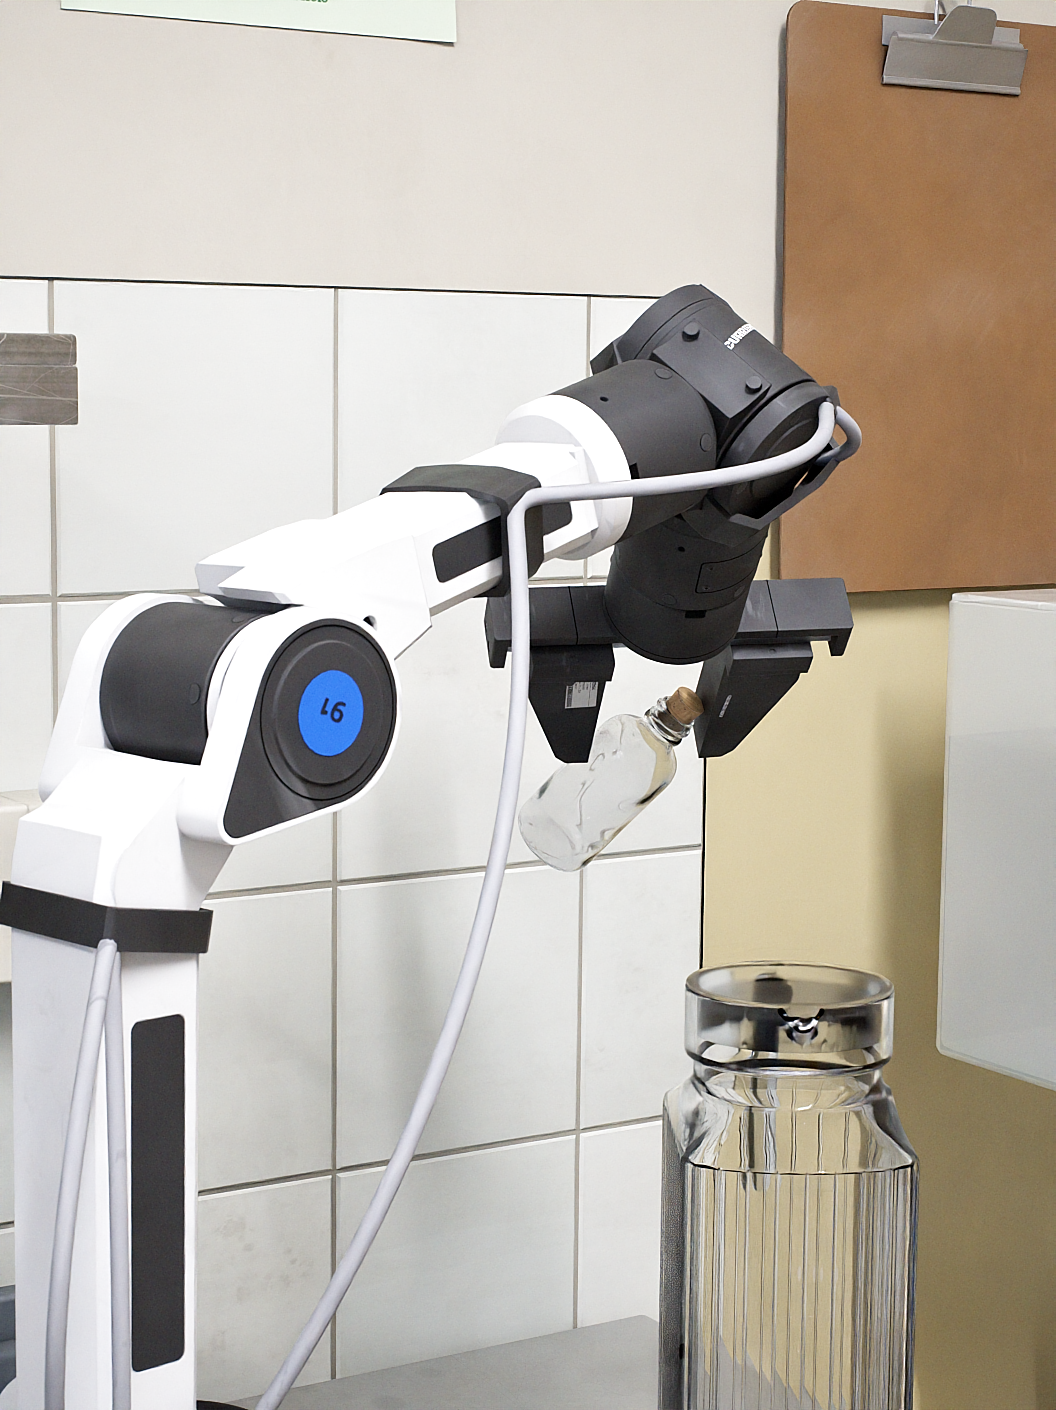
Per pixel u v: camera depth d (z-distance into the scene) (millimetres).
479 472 909
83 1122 756
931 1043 1606
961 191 1531
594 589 1118
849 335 1498
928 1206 1619
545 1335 1450
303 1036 1378
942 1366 1639
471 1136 1439
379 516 890
